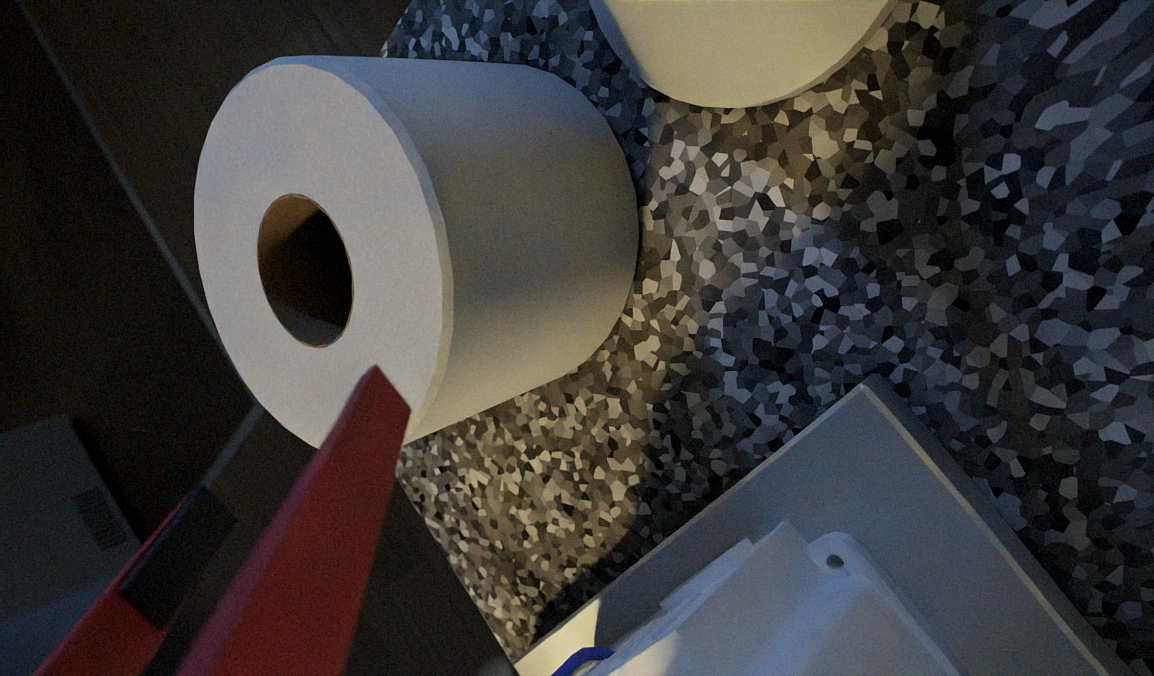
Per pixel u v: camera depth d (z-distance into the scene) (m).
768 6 0.182
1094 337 0.188
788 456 0.236
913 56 0.192
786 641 0.207
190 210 1.923
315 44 1.484
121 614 0.124
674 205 0.248
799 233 0.227
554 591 0.341
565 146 0.229
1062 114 0.178
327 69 0.193
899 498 0.219
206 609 2.656
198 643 0.074
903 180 0.204
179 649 2.924
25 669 3.052
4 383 3.148
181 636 2.870
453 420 0.244
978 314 0.204
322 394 0.239
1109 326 0.186
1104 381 0.190
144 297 2.203
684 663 0.194
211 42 1.666
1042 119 0.181
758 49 0.195
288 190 0.217
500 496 0.341
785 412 0.249
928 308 0.212
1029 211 0.188
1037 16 0.177
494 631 0.376
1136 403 0.188
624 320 0.274
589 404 0.295
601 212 0.239
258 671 0.071
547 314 0.232
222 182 0.234
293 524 0.088
